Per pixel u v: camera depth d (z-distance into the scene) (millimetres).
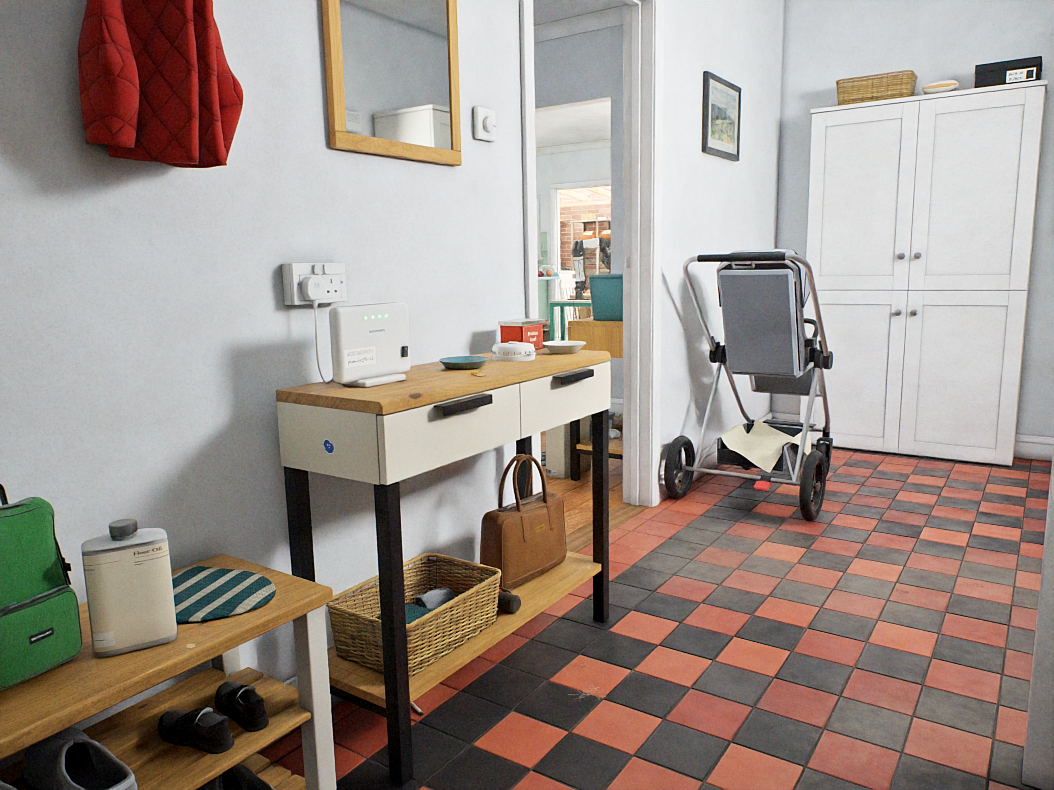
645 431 3217
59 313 1265
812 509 3001
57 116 1240
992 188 3619
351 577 1857
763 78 4030
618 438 3736
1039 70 3469
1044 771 1481
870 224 3935
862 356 4051
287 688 1432
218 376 1517
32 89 1207
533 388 1810
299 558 1613
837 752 1617
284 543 1682
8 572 1037
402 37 1834
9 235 1196
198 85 1236
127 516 1387
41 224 1233
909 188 3805
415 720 1765
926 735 1667
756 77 3940
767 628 2166
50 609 1048
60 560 1112
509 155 2250
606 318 3493
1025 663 1951
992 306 3689
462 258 2109
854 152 3928
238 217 1526
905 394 3954
